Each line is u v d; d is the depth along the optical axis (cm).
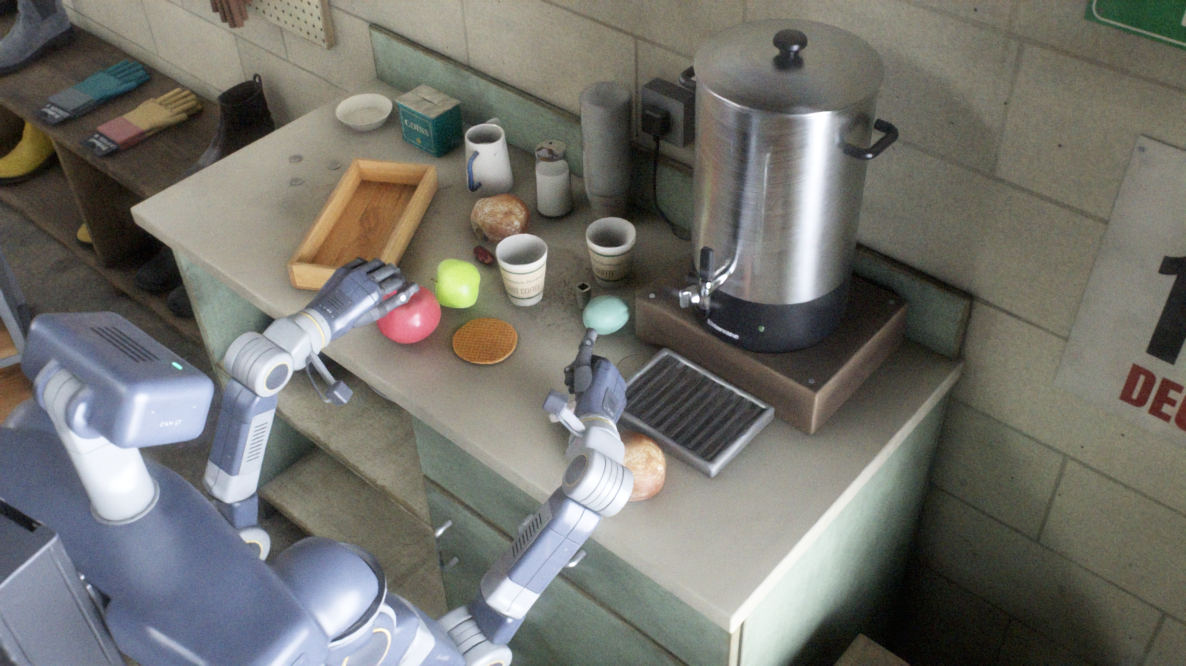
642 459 155.5
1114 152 142.8
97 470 116.5
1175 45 130.9
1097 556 179.3
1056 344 163.6
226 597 113.9
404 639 131.6
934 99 156.1
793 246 152.6
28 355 115.3
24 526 112.4
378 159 210.2
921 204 166.6
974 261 165.6
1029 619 197.0
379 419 225.1
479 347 179.9
